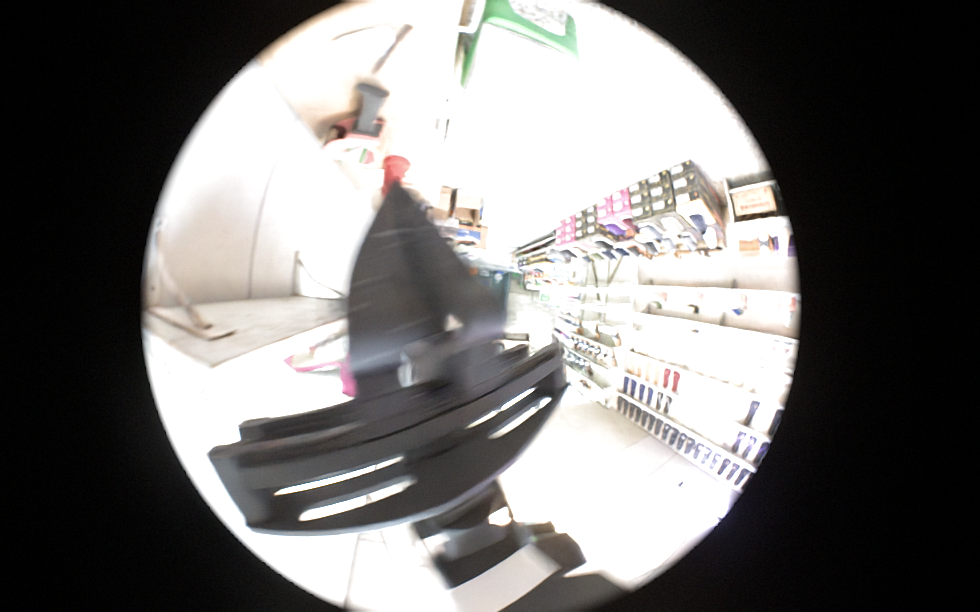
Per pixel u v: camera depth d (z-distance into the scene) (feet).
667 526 1.135
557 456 4.083
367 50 0.342
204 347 0.171
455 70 1.498
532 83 1.124
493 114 2.738
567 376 0.306
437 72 0.569
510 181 5.318
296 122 0.669
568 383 0.301
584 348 8.094
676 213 2.668
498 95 1.364
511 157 4.112
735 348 2.227
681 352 3.862
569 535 0.949
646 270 5.653
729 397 2.013
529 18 0.727
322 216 1.419
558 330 13.333
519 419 5.961
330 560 0.711
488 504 0.185
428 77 0.577
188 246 0.282
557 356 0.295
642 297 5.826
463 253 0.220
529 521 1.182
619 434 4.631
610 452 3.900
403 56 0.430
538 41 0.676
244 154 0.426
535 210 7.135
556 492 2.909
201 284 0.387
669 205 2.751
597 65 1.155
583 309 9.498
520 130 3.086
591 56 1.046
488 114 2.753
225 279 0.539
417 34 0.319
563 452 4.218
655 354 4.979
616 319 6.974
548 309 32.223
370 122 0.762
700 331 3.418
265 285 0.870
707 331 3.182
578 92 1.780
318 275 1.550
